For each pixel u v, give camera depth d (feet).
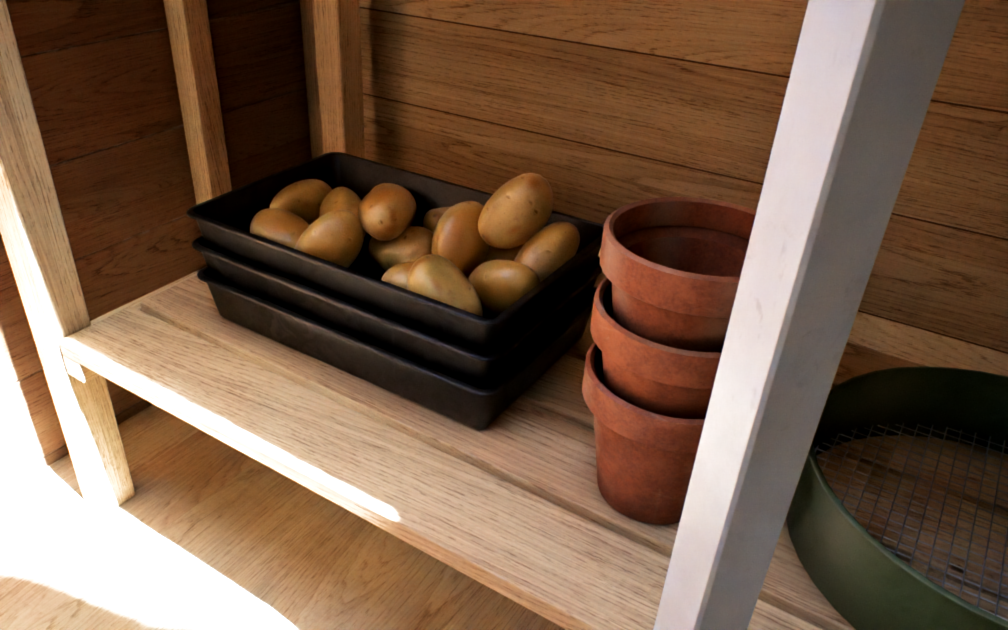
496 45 3.357
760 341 0.814
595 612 1.815
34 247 2.543
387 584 2.905
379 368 2.453
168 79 3.265
